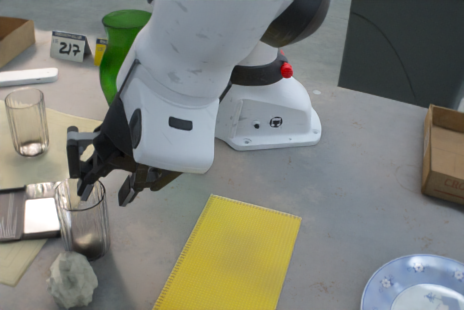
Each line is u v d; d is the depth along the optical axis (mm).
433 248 690
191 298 594
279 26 449
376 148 883
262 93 824
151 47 384
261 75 804
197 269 632
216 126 866
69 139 473
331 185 791
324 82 2637
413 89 1619
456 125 945
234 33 353
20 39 1075
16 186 732
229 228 695
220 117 853
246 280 623
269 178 795
